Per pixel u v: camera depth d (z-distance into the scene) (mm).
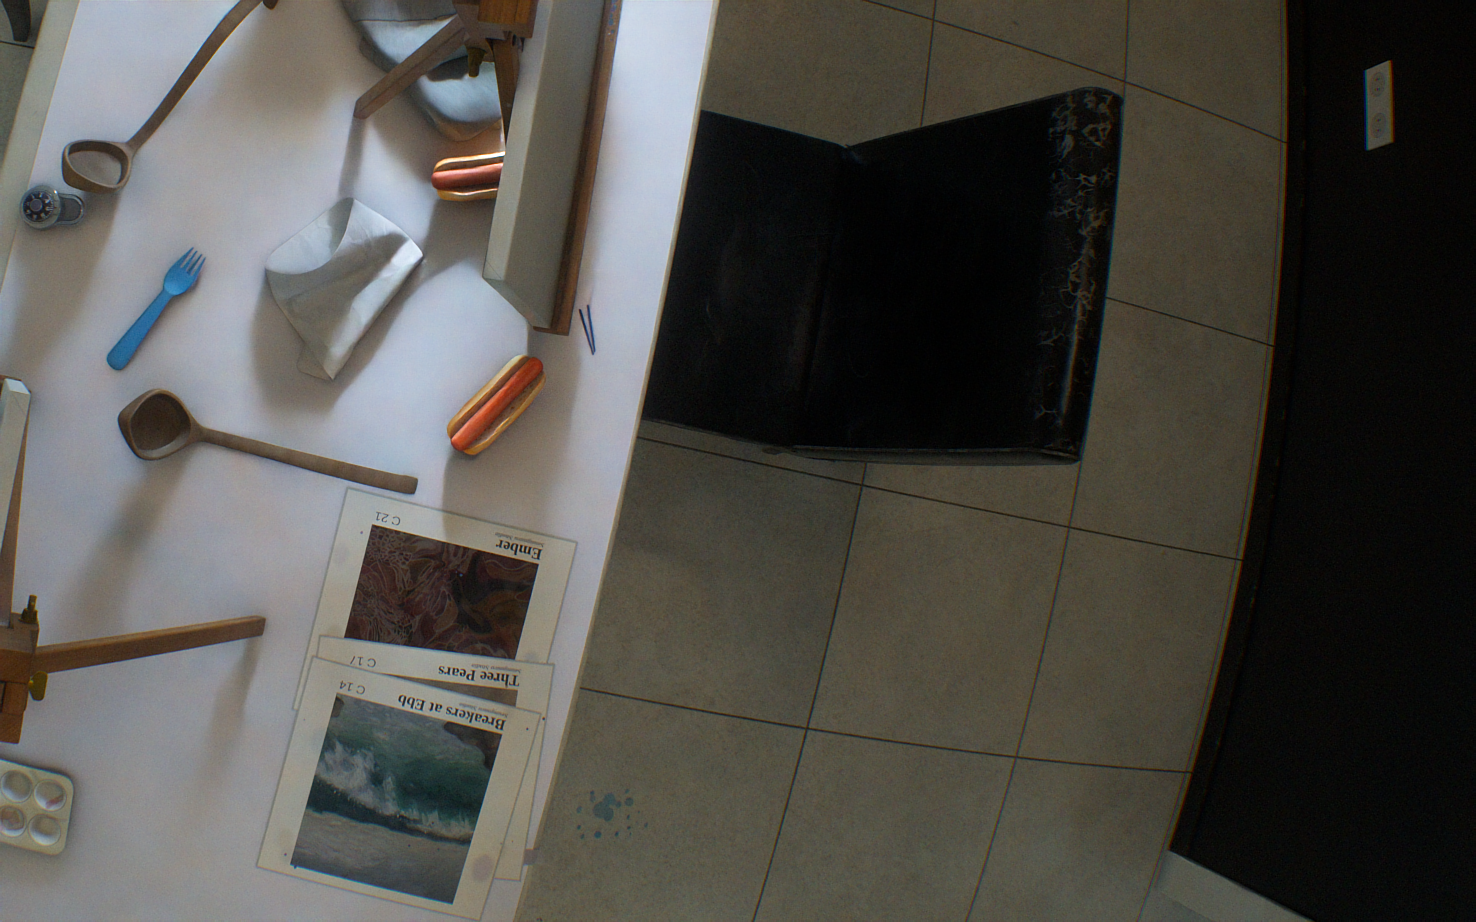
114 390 1269
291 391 1268
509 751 1223
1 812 1208
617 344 1273
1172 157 2058
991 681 1948
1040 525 1980
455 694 1230
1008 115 1222
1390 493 1562
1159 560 1970
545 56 942
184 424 1249
